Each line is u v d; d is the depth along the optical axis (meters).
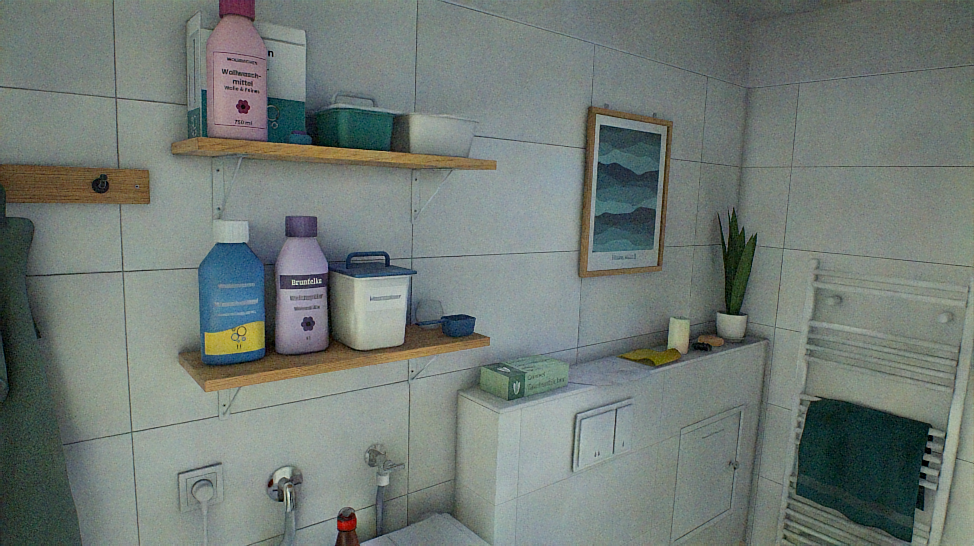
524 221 1.625
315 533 1.348
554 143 1.657
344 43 1.241
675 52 1.960
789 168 2.163
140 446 1.094
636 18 1.817
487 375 1.535
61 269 0.982
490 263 1.569
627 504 1.814
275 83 1.063
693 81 2.031
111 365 1.047
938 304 1.825
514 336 1.657
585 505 1.683
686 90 2.012
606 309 1.894
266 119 1.000
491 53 1.481
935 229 1.820
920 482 1.810
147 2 1.008
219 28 0.936
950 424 1.753
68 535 0.925
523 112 1.572
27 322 0.878
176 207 1.082
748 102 2.268
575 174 1.725
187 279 1.110
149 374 1.089
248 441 1.223
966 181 1.749
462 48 1.426
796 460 2.202
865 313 1.992
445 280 1.485
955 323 1.792
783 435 2.236
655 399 1.833
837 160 2.032
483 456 1.482
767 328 2.263
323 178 1.252
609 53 1.750
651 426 1.839
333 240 1.284
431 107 1.394
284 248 1.113
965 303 1.700
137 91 1.018
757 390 2.262
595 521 1.723
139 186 1.024
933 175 1.815
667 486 1.945
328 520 1.365
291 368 1.053
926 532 1.807
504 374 1.490
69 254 0.986
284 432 1.270
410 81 1.350
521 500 1.513
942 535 1.844
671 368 1.866
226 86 0.944
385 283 1.179
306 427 1.301
